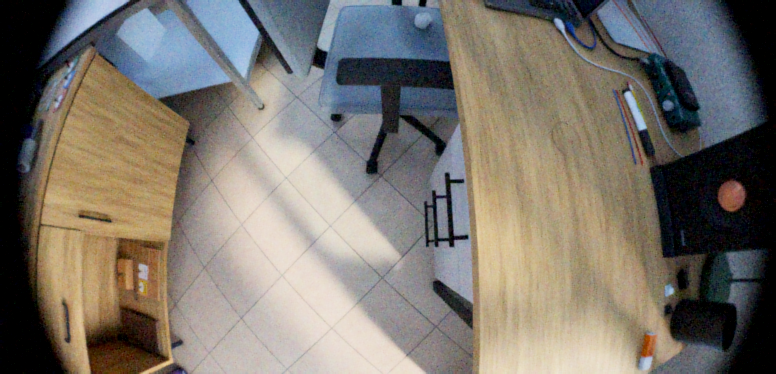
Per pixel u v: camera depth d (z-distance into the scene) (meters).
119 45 0.737
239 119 1.107
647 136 0.294
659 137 0.315
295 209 1.008
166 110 0.799
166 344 0.703
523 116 0.307
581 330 0.240
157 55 0.965
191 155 1.057
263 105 1.112
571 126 0.307
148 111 0.694
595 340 0.236
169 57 0.955
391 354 0.877
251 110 1.120
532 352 0.235
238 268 0.938
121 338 0.672
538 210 0.277
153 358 0.645
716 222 0.169
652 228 0.273
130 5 0.366
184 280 0.907
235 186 1.024
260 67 1.188
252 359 0.842
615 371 0.222
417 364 0.868
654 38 0.401
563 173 0.289
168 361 0.675
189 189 1.014
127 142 0.603
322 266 0.956
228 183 1.027
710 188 0.184
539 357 0.233
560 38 0.354
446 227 0.722
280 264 0.951
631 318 0.241
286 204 1.012
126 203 0.606
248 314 0.892
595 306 0.247
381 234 0.994
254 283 0.927
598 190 0.285
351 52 0.656
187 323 0.856
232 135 1.085
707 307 0.180
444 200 0.747
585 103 0.319
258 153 1.065
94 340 0.514
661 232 0.269
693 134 0.327
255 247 0.964
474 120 0.302
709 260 0.248
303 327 0.892
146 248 0.792
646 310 0.242
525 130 0.302
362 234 0.992
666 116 0.323
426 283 0.951
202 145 1.071
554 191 0.283
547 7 0.358
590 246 0.267
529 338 0.240
